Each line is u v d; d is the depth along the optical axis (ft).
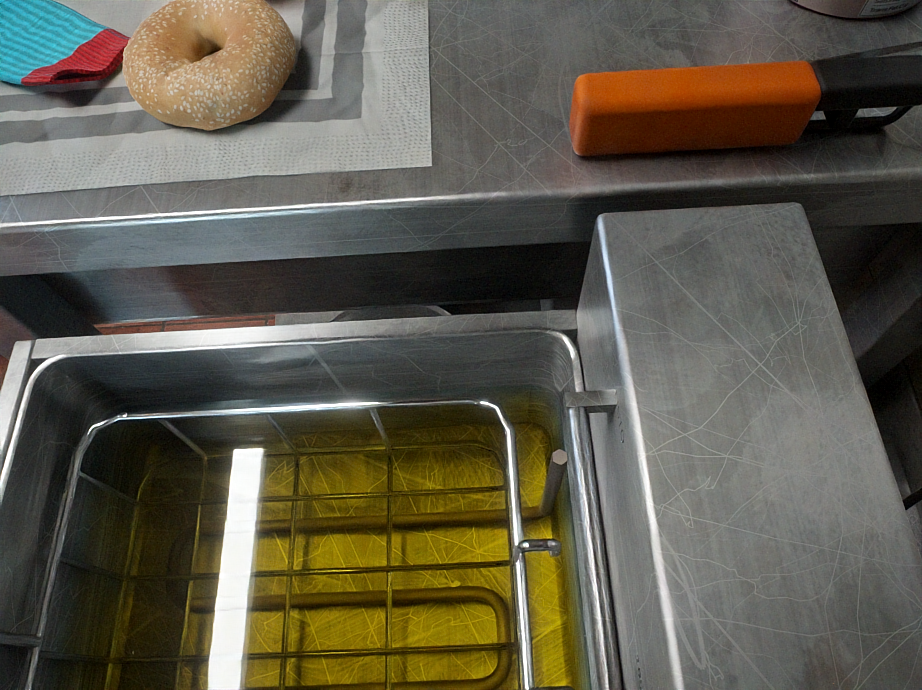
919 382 1.810
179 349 1.144
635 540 0.774
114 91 1.154
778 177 1.005
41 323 1.451
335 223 1.050
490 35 1.177
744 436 0.756
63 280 1.510
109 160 1.081
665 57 1.131
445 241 1.102
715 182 1.007
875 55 1.075
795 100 0.940
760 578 0.687
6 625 1.032
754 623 0.668
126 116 1.124
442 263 1.507
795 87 0.937
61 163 1.084
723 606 0.676
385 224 1.057
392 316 3.237
